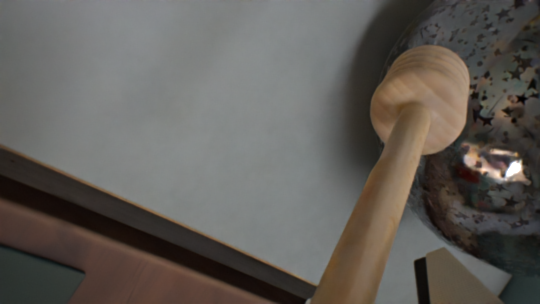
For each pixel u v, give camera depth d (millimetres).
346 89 277
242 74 246
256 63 247
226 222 271
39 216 226
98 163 229
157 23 220
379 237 68
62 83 211
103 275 249
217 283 283
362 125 291
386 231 70
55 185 304
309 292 433
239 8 234
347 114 283
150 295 265
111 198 343
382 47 279
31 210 224
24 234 225
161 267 262
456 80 118
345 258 63
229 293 288
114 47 215
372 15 269
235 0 232
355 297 57
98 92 219
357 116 287
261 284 325
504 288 418
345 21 262
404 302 362
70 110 216
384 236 69
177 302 274
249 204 274
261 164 269
